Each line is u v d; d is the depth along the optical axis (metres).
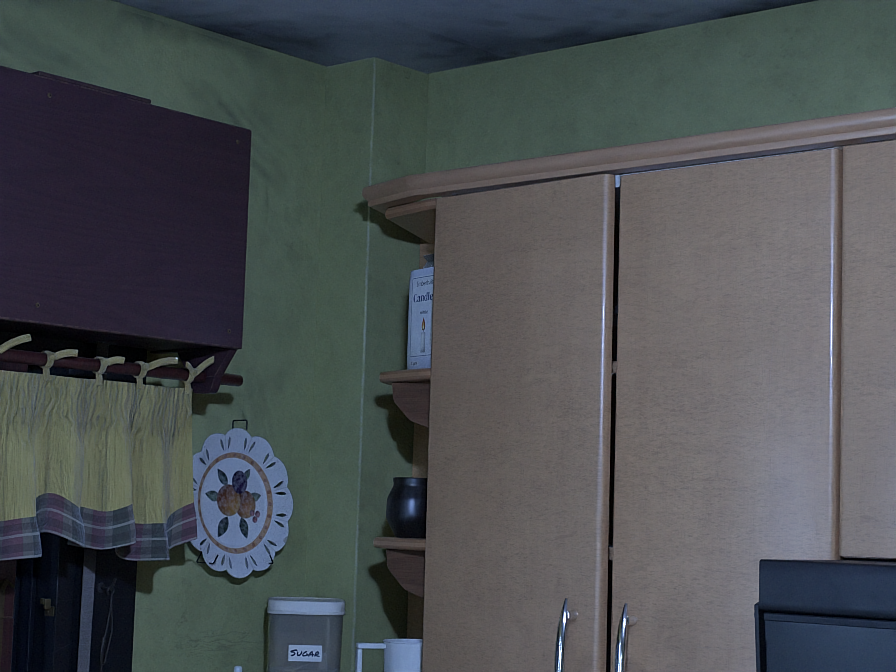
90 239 2.456
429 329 2.746
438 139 3.121
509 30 2.859
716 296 2.348
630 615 2.384
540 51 2.977
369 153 3.030
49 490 2.480
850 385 2.205
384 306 3.035
